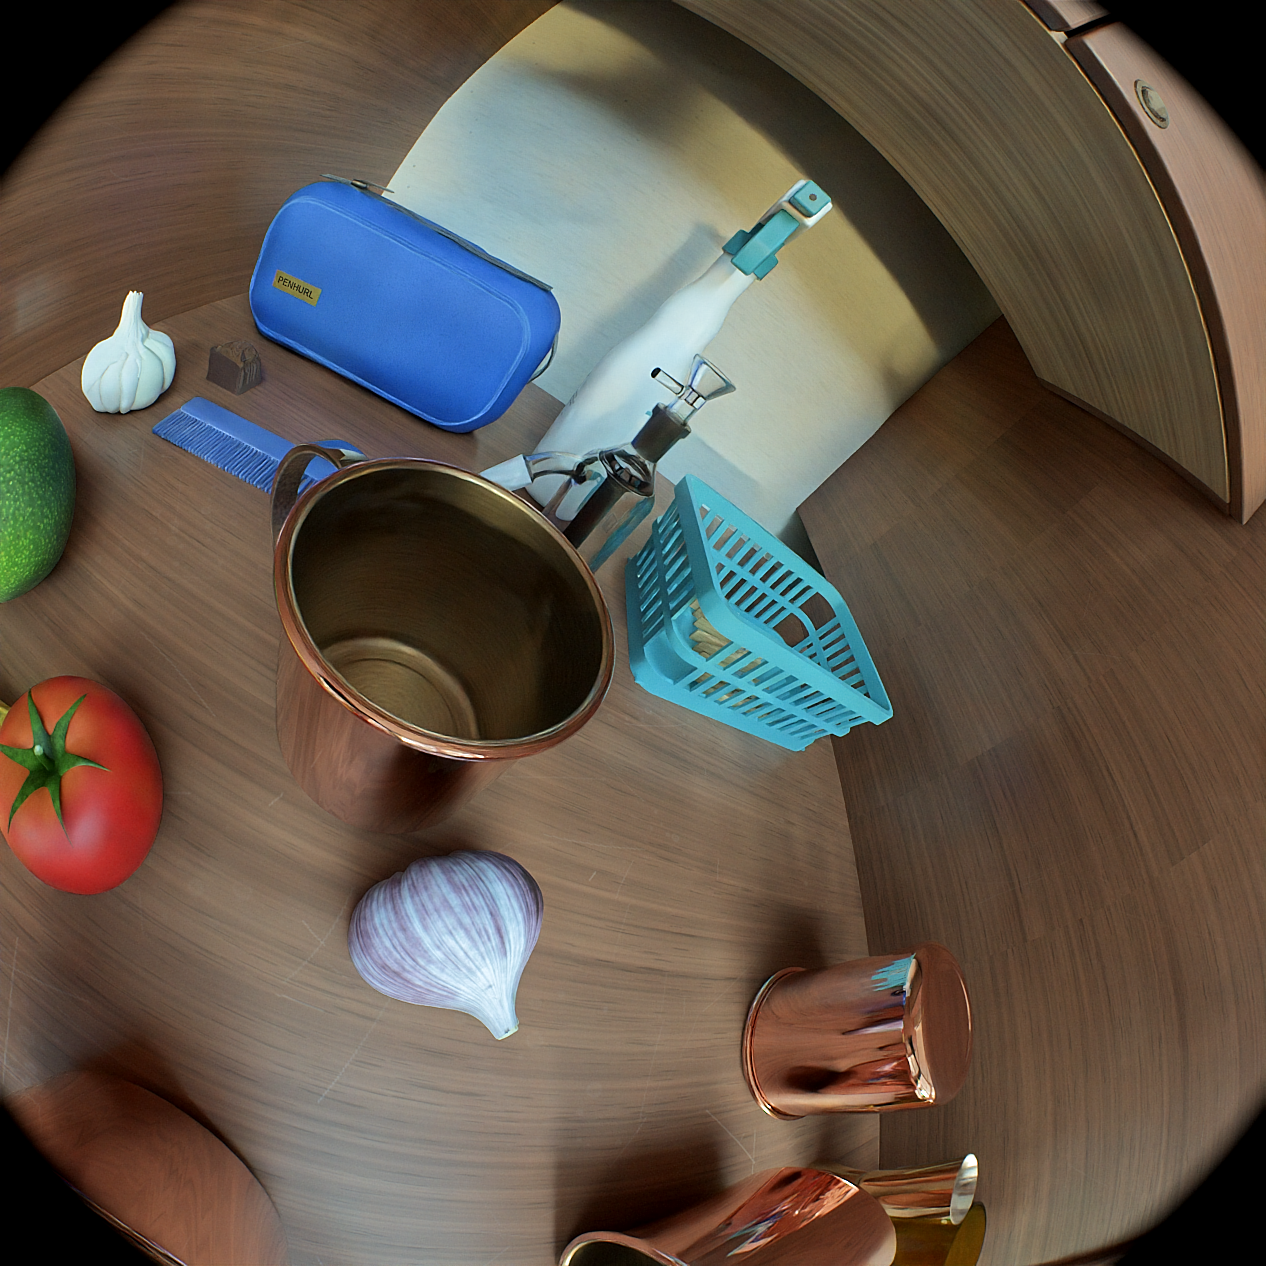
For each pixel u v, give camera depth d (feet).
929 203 0.755
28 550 0.181
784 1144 0.444
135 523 0.381
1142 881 0.432
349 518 0.376
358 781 0.330
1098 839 0.560
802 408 1.737
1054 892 0.590
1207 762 0.396
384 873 0.428
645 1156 0.355
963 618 1.106
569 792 0.655
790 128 0.934
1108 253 0.343
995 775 0.841
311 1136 0.194
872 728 1.218
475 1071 0.344
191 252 0.453
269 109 0.298
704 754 0.902
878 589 1.444
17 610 0.207
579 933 0.530
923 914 0.815
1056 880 0.599
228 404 0.574
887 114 0.506
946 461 1.388
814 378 1.636
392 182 0.896
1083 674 0.737
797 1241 0.169
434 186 0.948
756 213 1.170
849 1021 0.458
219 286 0.621
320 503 0.305
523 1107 0.340
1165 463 0.611
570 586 0.476
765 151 1.003
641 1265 0.214
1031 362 1.012
